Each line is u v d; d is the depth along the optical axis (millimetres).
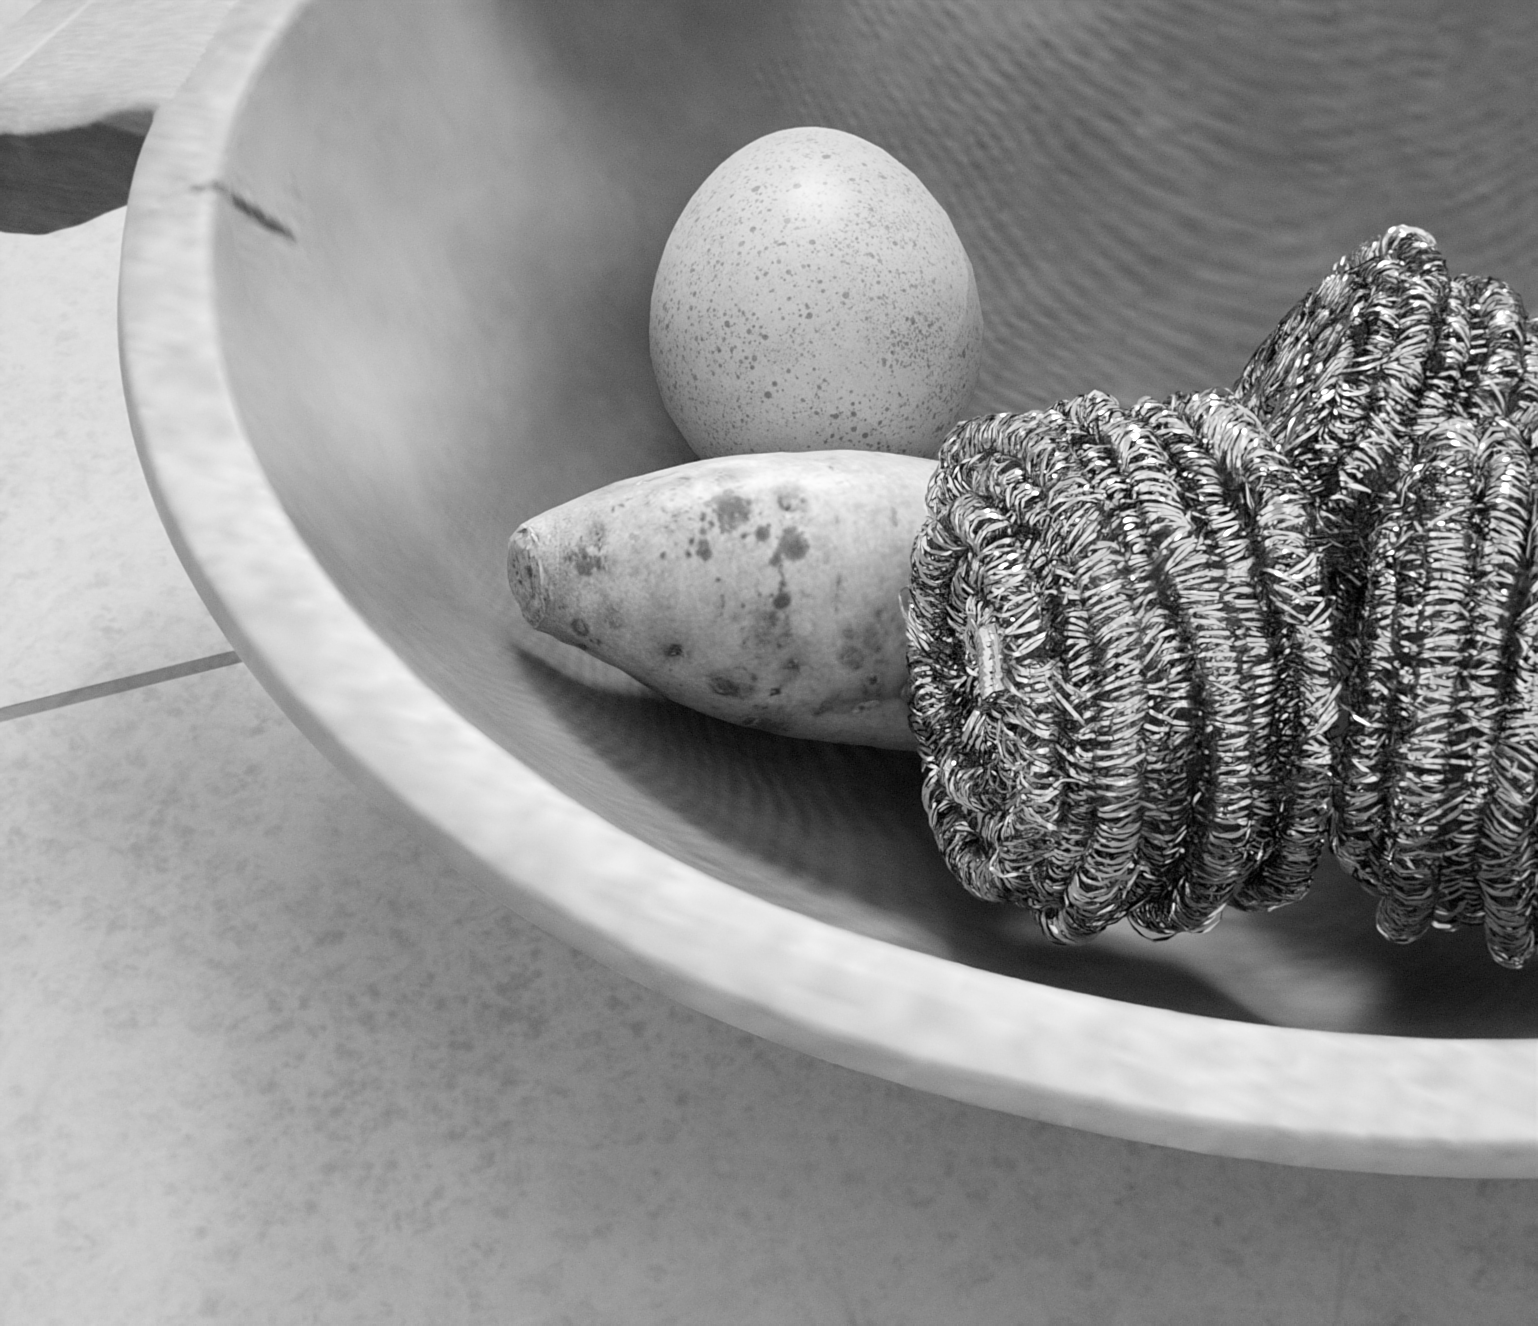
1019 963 410
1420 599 357
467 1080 445
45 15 482
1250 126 518
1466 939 425
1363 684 368
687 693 429
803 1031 323
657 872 338
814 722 433
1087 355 523
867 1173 434
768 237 451
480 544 450
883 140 524
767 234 451
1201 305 521
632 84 507
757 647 420
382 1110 441
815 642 420
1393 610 364
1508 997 397
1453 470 389
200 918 466
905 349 450
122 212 590
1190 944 430
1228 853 363
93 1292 420
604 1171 434
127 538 526
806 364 446
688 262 459
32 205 471
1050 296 525
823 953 328
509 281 488
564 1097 443
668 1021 453
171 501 388
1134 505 365
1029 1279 422
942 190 526
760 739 460
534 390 484
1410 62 506
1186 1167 435
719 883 337
